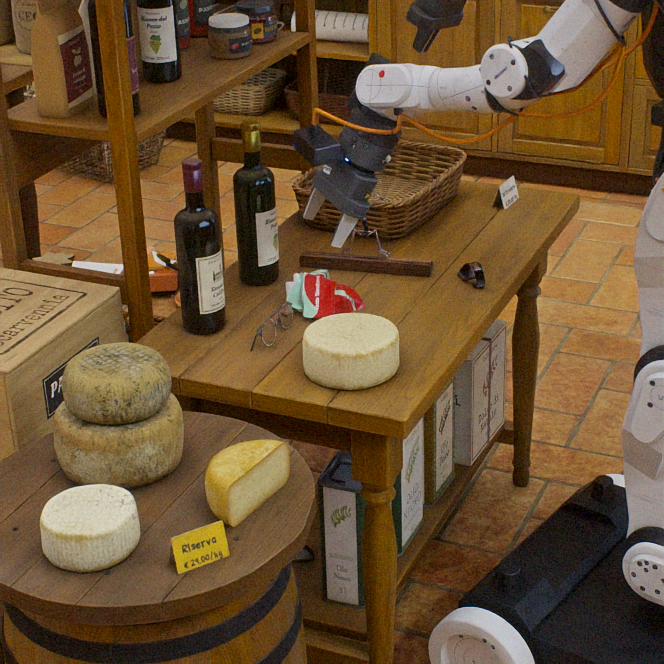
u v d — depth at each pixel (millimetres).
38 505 1977
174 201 4840
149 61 2654
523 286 2940
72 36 2475
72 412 1987
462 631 2446
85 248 4489
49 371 2306
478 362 2859
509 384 3599
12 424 2243
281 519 1928
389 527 2299
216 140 3205
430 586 2853
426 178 2981
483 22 4681
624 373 3633
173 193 4910
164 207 4791
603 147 4703
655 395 2243
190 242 2300
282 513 1941
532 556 2606
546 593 2496
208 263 2321
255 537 1891
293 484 2006
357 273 2589
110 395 1947
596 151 4710
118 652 1852
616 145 4672
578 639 2423
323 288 2443
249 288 2543
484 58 1990
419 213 2742
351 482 2438
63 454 1999
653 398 2248
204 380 2234
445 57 4792
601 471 3217
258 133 2447
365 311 2443
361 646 2460
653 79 2046
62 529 1817
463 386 2857
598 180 4804
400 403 2149
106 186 4993
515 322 2993
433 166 2970
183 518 1937
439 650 2501
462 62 4775
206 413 2197
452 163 2944
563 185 4866
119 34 2311
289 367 2265
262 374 2246
